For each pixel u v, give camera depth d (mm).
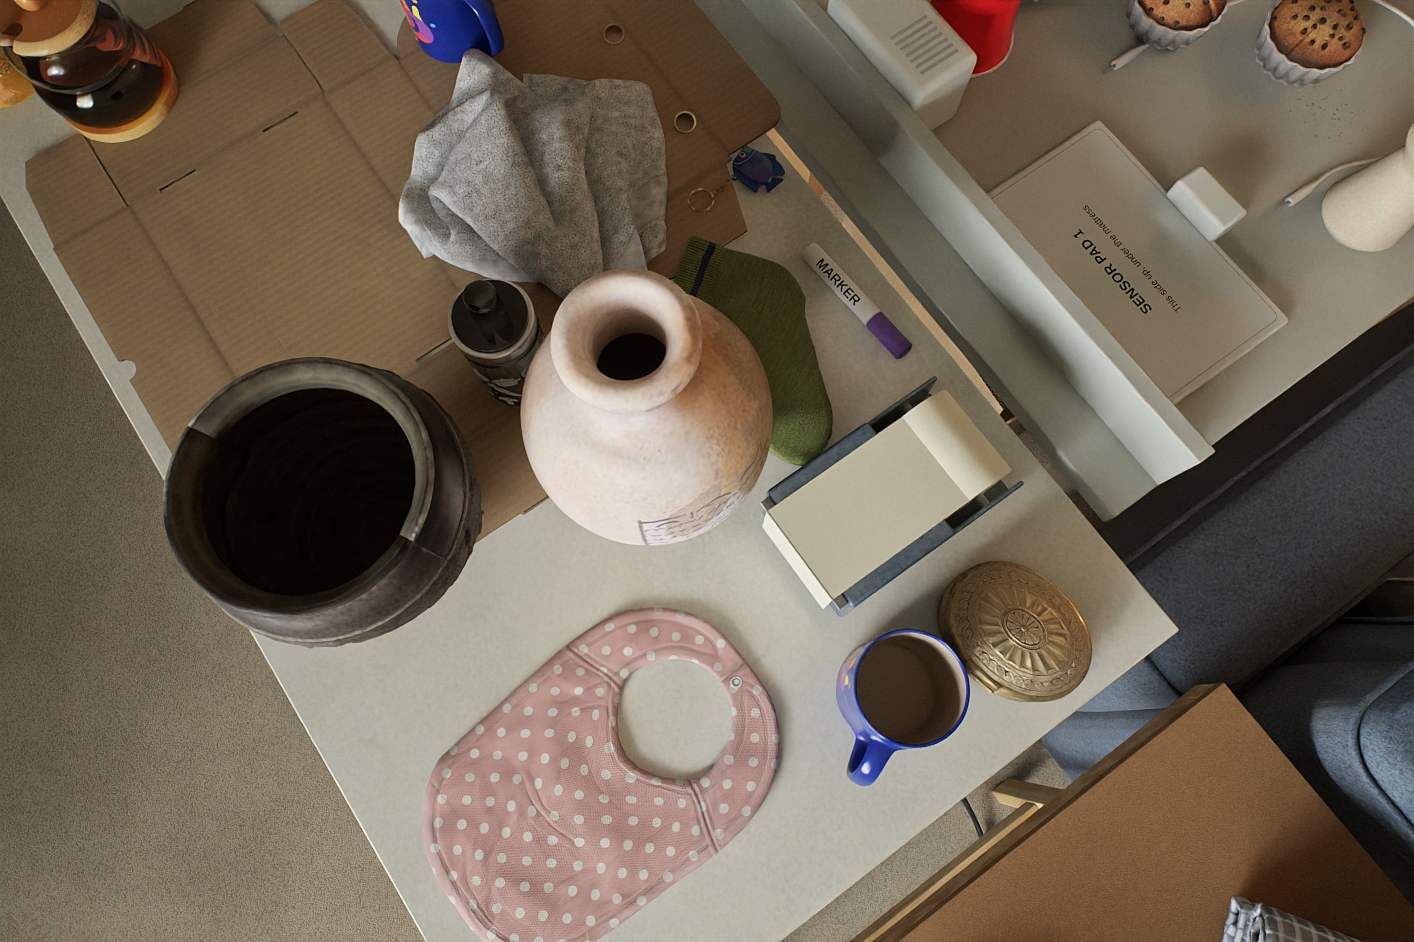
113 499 1566
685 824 723
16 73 883
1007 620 723
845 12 820
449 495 617
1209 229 831
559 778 731
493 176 810
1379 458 922
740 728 743
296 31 919
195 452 604
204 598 1521
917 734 719
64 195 874
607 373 766
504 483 797
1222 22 912
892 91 816
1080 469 797
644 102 864
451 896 713
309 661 763
